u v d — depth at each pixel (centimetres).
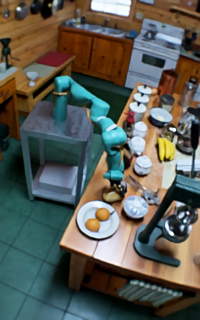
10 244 178.8
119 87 402.8
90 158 265.0
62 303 151.8
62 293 157.5
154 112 176.1
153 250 97.4
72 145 276.2
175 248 101.7
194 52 356.8
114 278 151.9
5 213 198.8
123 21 384.0
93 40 364.7
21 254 174.5
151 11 357.7
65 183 202.7
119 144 95.2
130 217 107.5
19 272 163.4
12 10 234.5
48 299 152.3
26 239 184.8
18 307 143.6
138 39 346.1
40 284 159.7
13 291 151.6
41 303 149.2
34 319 139.5
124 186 106.8
